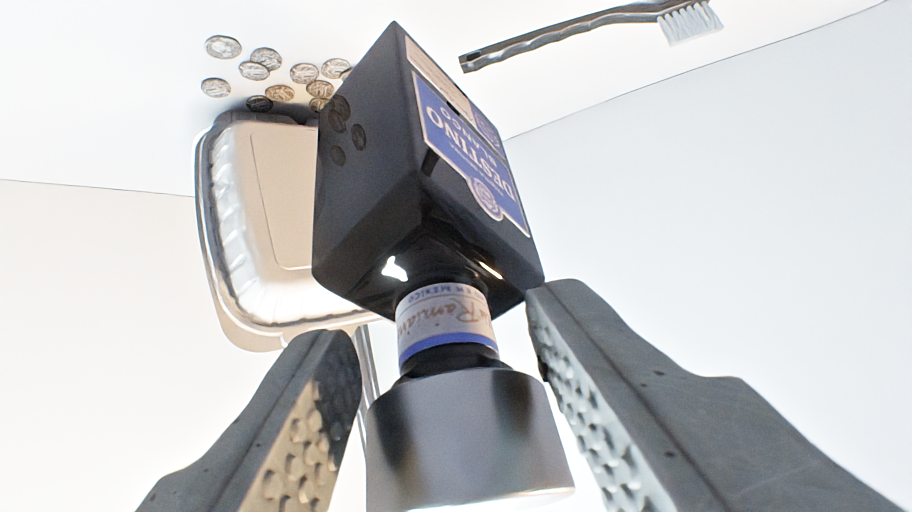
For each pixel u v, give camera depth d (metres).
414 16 0.229
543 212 0.458
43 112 0.219
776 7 0.244
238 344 0.190
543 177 0.455
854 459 0.277
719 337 0.350
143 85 0.229
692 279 0.364
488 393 0.055
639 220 0.392
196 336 0.433
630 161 0.393
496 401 0.055
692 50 0.307
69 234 0.329
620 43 0.290
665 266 0.379
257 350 0.194
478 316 0.077
